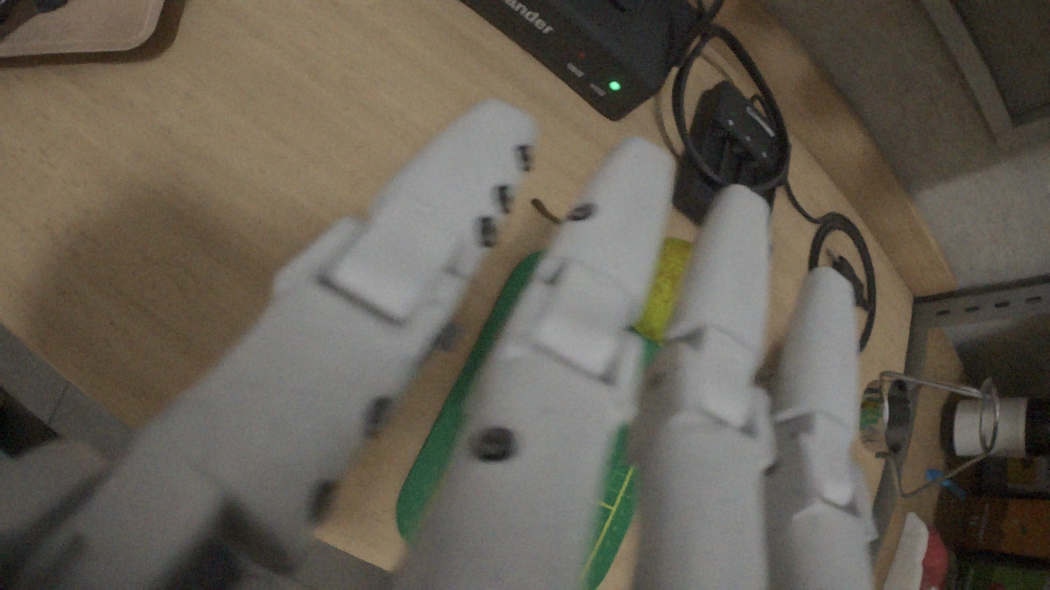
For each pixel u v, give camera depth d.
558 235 0.063
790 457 0.057
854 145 0.373
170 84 0.199
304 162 0.226
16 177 0.159
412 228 0.051
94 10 0.175
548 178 0.283
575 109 0.298
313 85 0.232
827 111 0.361
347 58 0.241
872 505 0.402
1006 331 0.447
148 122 0.193
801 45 0.334
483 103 0.063
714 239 0.072
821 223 0.402
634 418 0.062
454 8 0.272
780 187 0.380
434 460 0.232
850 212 0.432
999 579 0.405
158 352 0.187
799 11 0.312
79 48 0.158
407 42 0.257
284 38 0.227
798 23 0.322
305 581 0.933
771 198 0.341
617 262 0.059
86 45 0.160
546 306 0.053
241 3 0.217
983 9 0.217
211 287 0.201
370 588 0.991
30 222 0.162
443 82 0.263
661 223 0.067
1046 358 0.431
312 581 0.940
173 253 0.195
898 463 0.411
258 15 0.221
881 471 0.413
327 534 0.208
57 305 0.166
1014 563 0.458
